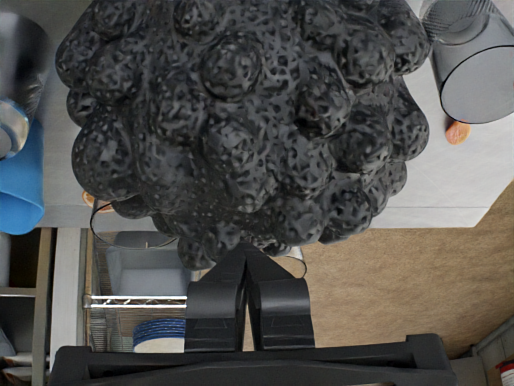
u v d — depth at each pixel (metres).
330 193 0.335
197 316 0.220
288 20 0.304
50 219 0.672
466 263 3.102
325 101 0.291
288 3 0.308
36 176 0.487
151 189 0.319
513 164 0.677
